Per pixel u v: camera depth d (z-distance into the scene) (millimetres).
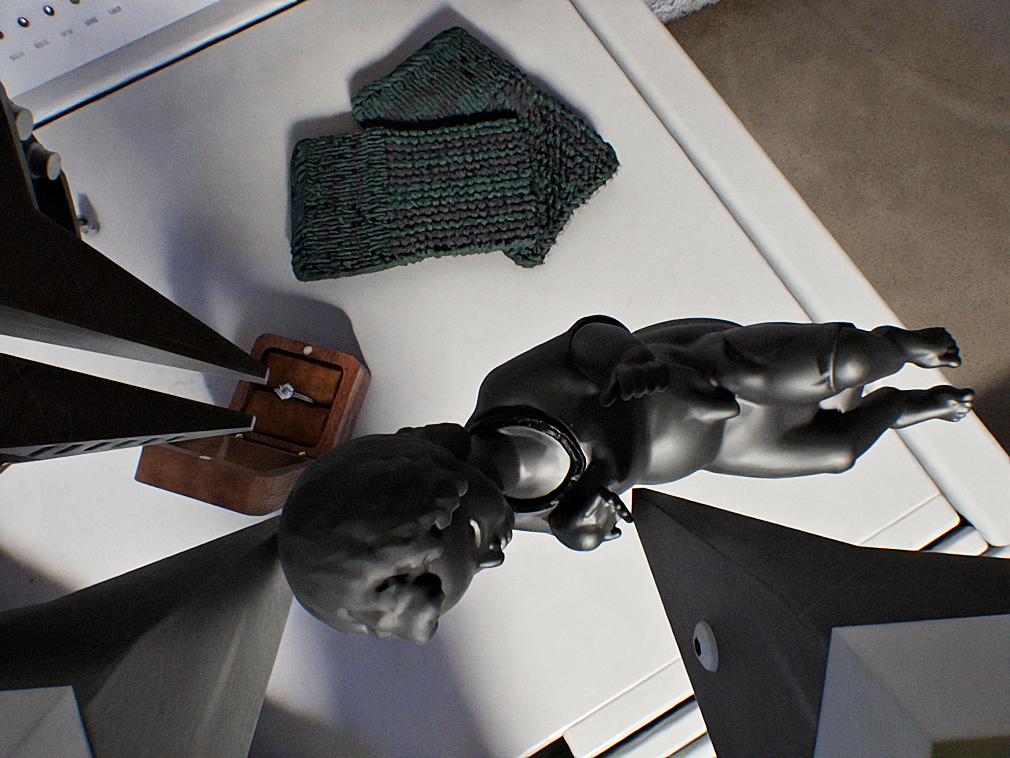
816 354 111
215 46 384
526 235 320
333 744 279
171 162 363
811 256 331
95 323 96
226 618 72
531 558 296
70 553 306
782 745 58
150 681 55
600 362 102
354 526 80
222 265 344
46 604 64
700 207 342
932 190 1429
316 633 291
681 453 120
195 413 103
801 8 1578
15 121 97
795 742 55
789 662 55
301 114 368
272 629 87
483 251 321
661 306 327
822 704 51
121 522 309
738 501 299
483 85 348
